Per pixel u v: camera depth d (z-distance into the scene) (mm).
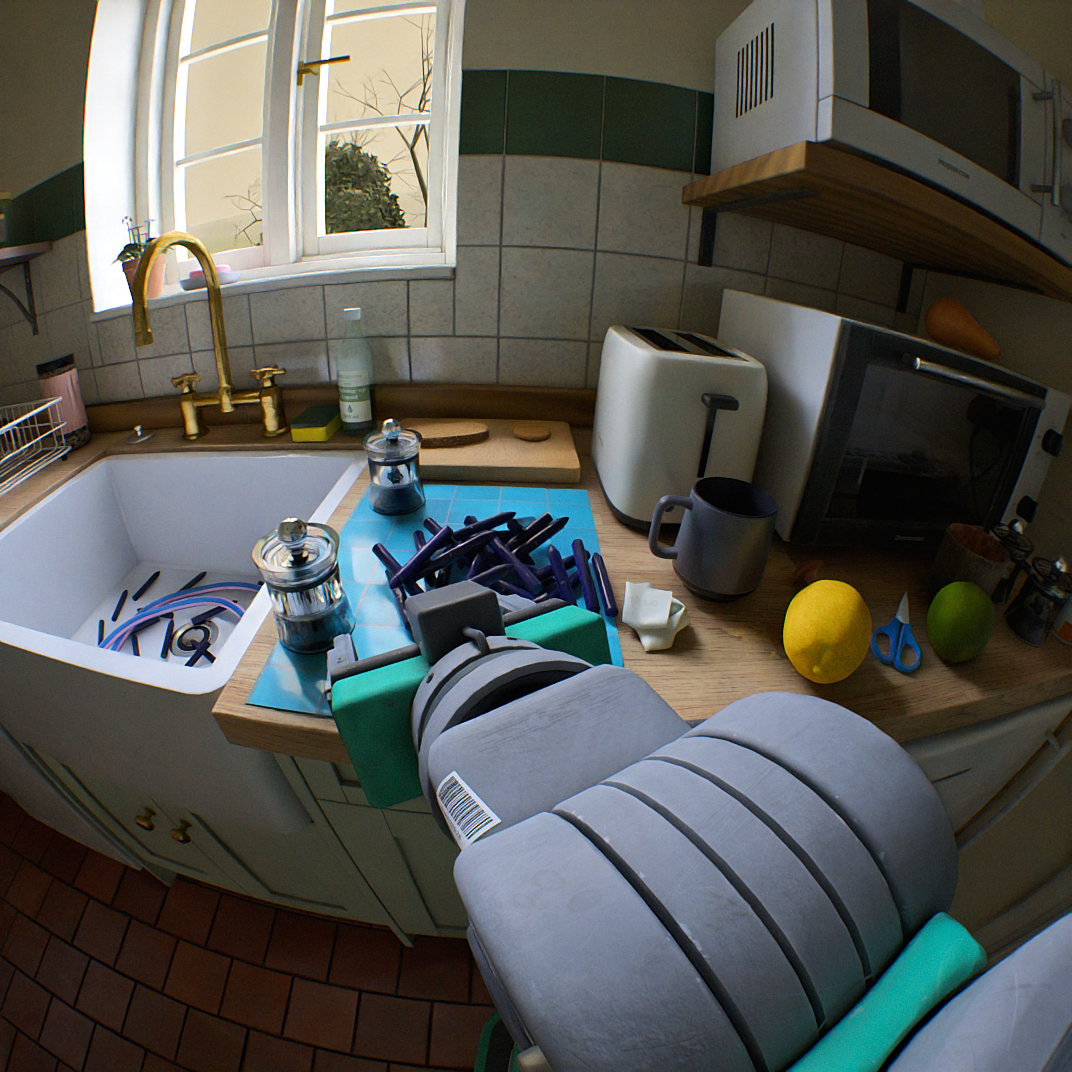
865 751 61
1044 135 238
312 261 849
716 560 394
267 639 358
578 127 602
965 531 418
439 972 739
